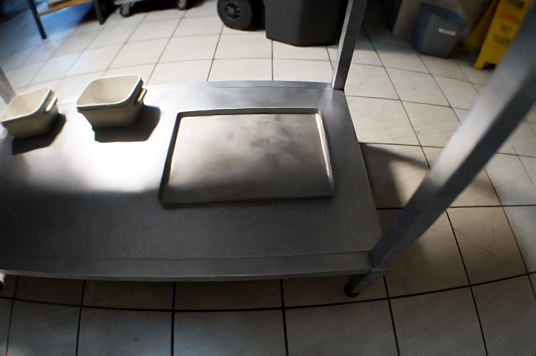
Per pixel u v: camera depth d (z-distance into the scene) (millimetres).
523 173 1200
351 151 749
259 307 747
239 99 799
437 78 1495
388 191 1007
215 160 671
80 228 531
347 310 777
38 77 1128
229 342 688
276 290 778
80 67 1189
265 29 1398
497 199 1078
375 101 1268
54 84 1103
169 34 1406
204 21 1521
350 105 1223
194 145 687
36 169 583
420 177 1066
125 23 1475
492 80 239
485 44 1553
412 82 1416
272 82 860
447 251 917
